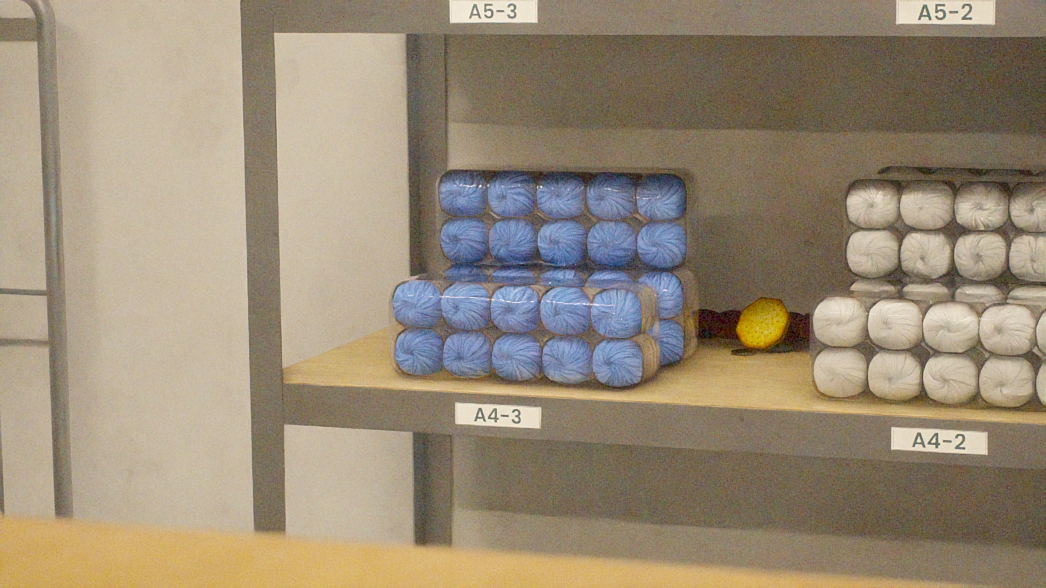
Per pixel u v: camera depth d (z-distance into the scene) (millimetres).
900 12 2341
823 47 2858
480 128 3007
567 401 2504
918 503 2896
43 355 3247
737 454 2959
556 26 2453
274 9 2548
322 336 3113
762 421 2441
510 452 3053
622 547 3023
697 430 2464
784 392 2513
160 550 642
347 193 3075
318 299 3108
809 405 2444
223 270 3145
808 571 2951
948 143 2827
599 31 2439
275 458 2616
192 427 3191
